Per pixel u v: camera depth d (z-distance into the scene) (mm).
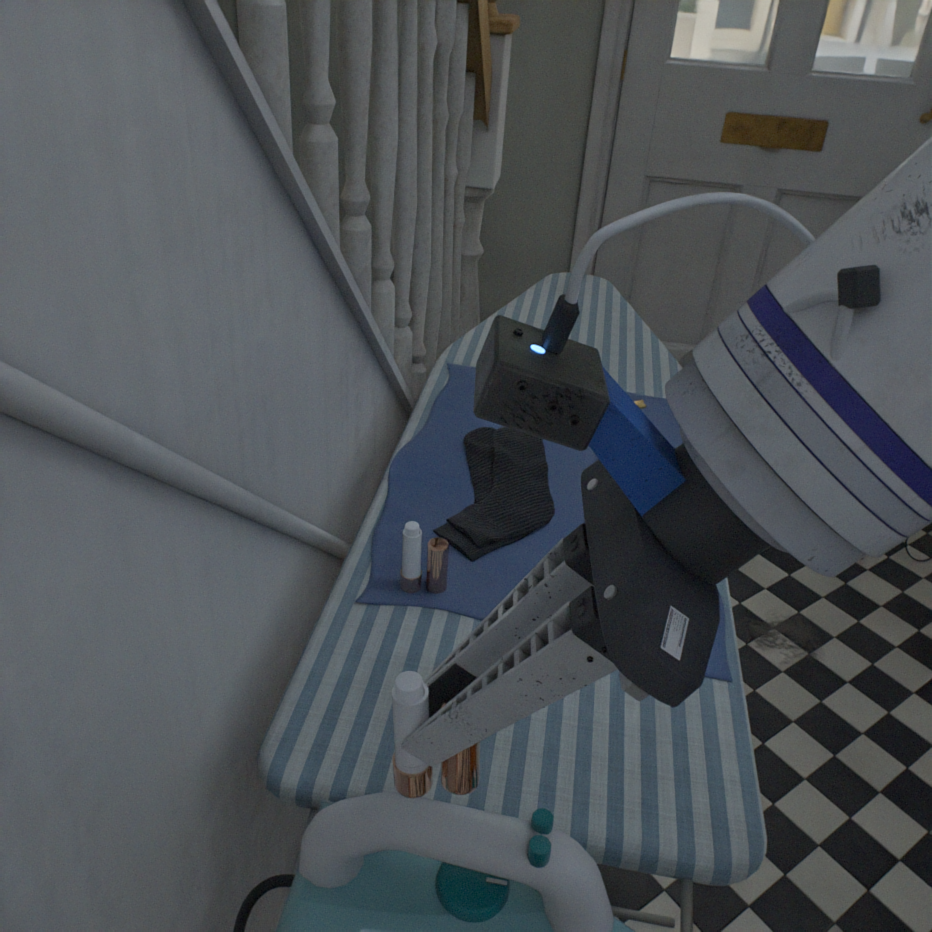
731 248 2578
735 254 2585
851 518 270
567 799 597
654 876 1495
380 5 843
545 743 637
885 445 257
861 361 255
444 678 400
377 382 971
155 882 539
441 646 716
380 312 1014
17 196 319
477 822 446
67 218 352
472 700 361
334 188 725
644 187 2532
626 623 293
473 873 475
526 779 609
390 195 947
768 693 1876
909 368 249
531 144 2518
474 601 765
